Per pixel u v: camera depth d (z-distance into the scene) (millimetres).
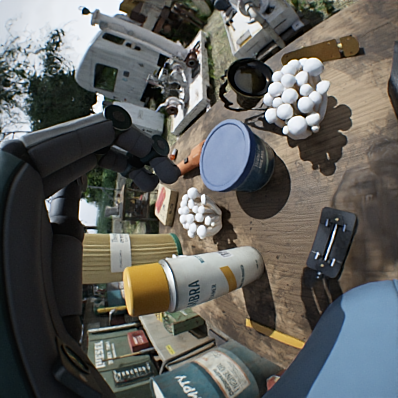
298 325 158
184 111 2211
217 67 1928
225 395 493
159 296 129
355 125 134
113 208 3482
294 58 185
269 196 239
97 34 2249
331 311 109
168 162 88
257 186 237
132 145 74
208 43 2290
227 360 745
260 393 547
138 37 1961
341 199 149
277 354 166
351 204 138
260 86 179
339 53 130
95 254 316
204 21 2668
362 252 119
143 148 78
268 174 227
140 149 77
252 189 243
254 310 224
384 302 63
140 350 1256
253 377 616
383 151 108
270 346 180
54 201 60
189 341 1356
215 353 841
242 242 273
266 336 192
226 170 216
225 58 1782
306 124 133
